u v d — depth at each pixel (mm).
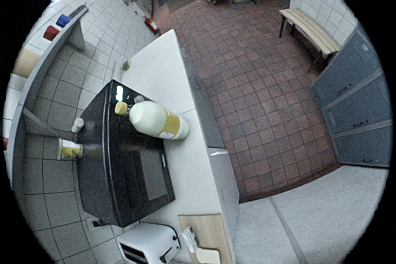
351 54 316
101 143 287
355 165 505
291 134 1062
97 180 275
